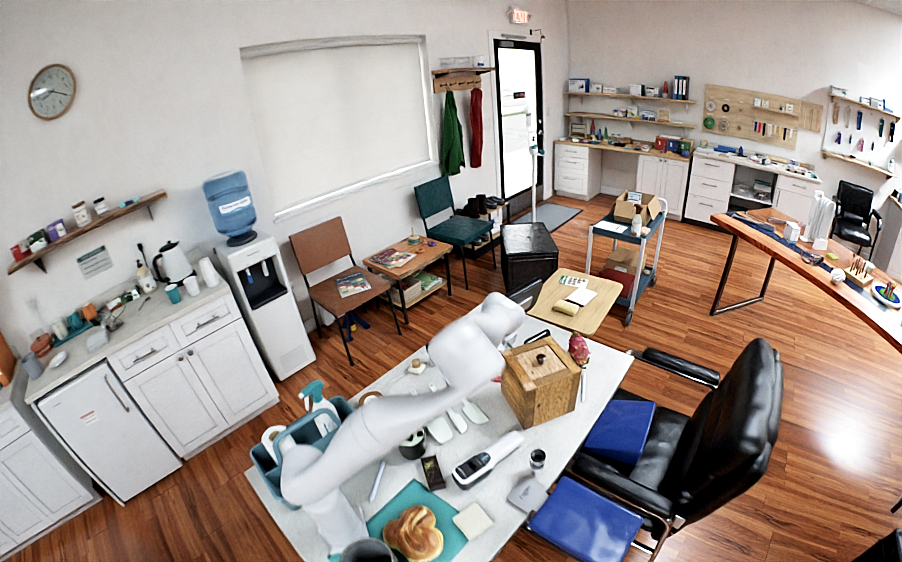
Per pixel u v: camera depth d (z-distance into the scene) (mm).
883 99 1971
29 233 1158
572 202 4881
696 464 837
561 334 1426
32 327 1240
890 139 2094
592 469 952
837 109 2499
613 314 2675
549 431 1038
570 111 4940
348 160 2742
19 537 799
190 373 1616
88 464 1199
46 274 1283
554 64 4351
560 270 2025
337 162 2675
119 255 1623
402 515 809
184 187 1832
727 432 731
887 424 1220
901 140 1991
